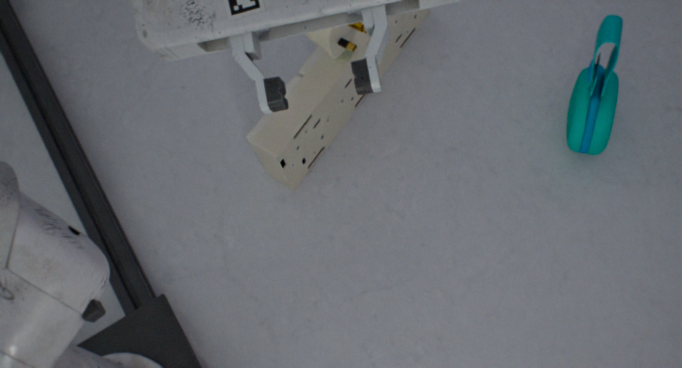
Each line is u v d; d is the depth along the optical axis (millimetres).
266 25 475
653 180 812
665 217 796
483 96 872
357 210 843
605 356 756
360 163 863
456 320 787
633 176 816
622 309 769
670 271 776
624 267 784
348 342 794
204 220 863
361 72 472
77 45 971
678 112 835
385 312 800
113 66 952
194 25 477
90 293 519
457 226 822
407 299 801
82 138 922
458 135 859
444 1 486
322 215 847
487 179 836
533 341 770
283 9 471
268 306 818
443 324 787
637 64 861
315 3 469
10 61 938
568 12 895
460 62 891
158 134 910
